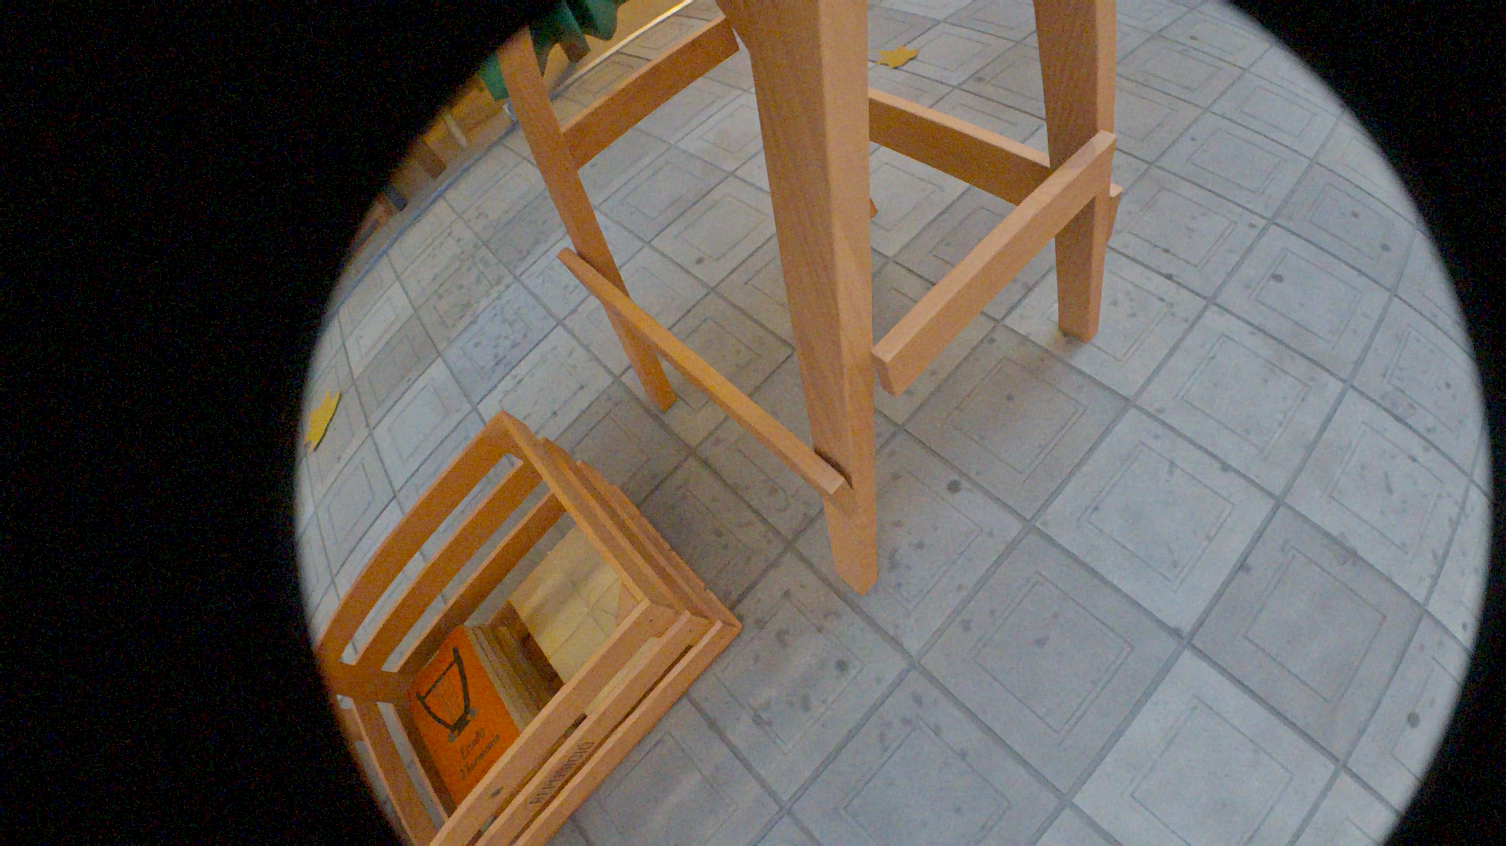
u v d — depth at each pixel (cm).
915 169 82.0
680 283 80.8
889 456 64.1
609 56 120.0
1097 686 51.6
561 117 110.9
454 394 81.4
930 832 48.9
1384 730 44.7
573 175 44.5
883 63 95.7
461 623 60.9
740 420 42.6
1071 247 48.6
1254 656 49.8
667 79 48.7
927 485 62.0
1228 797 45.7
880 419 66.2
